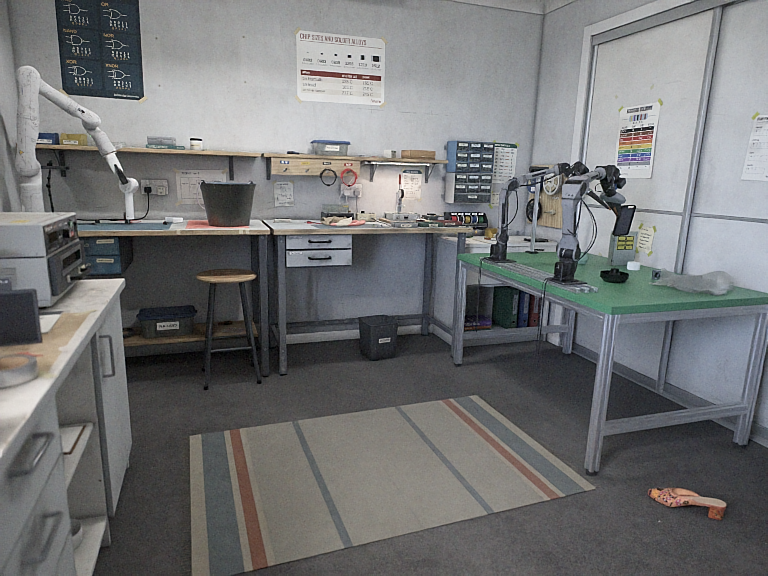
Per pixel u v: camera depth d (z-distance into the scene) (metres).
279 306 2.980
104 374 1.608
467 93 3.696
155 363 3.212
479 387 2.982
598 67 3.307
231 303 3.464
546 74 3.765
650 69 2.929
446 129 3.702
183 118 3.131
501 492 1.985
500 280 2.722
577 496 1.980
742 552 1.703
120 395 1.872
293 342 3.654
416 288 3.895
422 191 3.744
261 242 2.863
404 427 2.476
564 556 1.662
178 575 1.541
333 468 2.116
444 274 3.760
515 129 3.883
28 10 2.774
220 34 3.100
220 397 2.757
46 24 2.813
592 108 3.374
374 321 3.512
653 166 2.941
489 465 2.169
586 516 1.863
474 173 3.685
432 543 1.705
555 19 3.643
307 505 1.876
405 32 3.459
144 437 2.325
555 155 3.711
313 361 3.320
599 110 3.316
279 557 1.619
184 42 3.047
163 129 3.108
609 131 3.243
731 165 2.547
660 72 2.867
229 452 2.214
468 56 3.640
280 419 2.530
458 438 2.386
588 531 1.784
